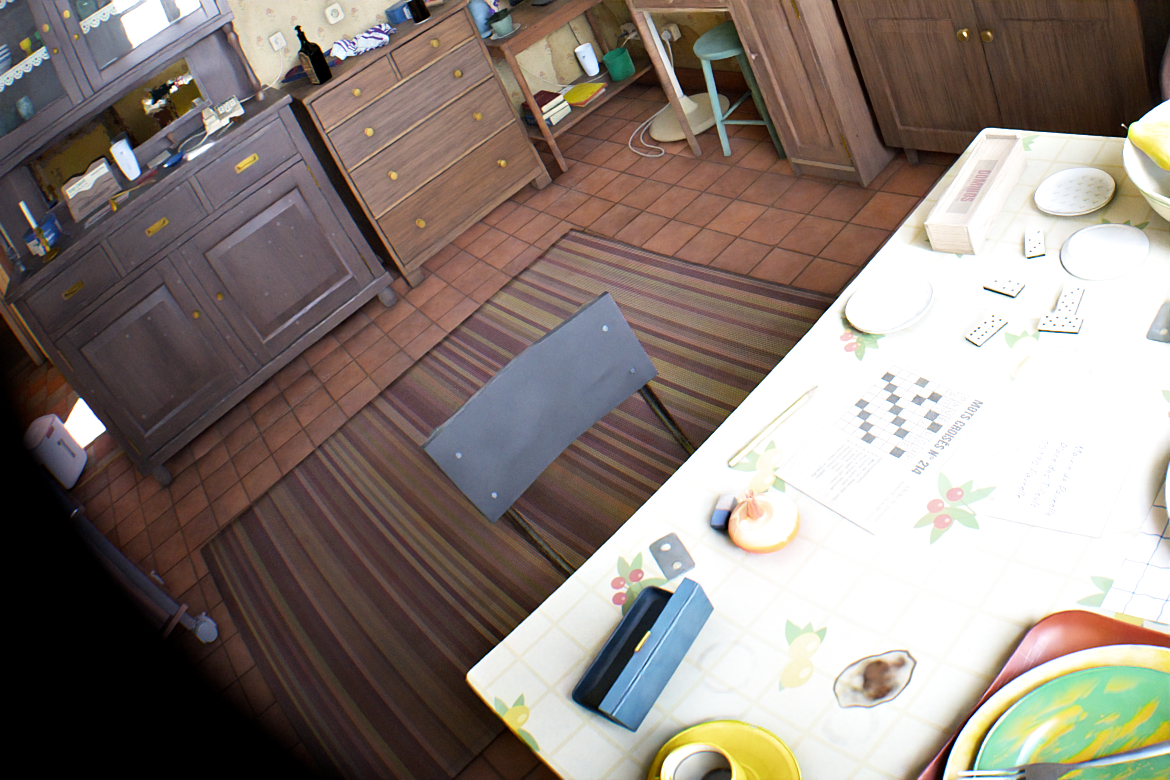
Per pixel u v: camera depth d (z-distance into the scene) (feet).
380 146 8.886
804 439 2.761
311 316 7.874
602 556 2.389
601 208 9.831
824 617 2.023
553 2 11.366
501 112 10.276
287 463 6.250
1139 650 1.580
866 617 1.994
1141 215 3.365
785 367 3.150
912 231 3.768
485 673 1.909
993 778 1.334
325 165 9.074
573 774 1.536
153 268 6.331
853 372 3.029
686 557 2.335
